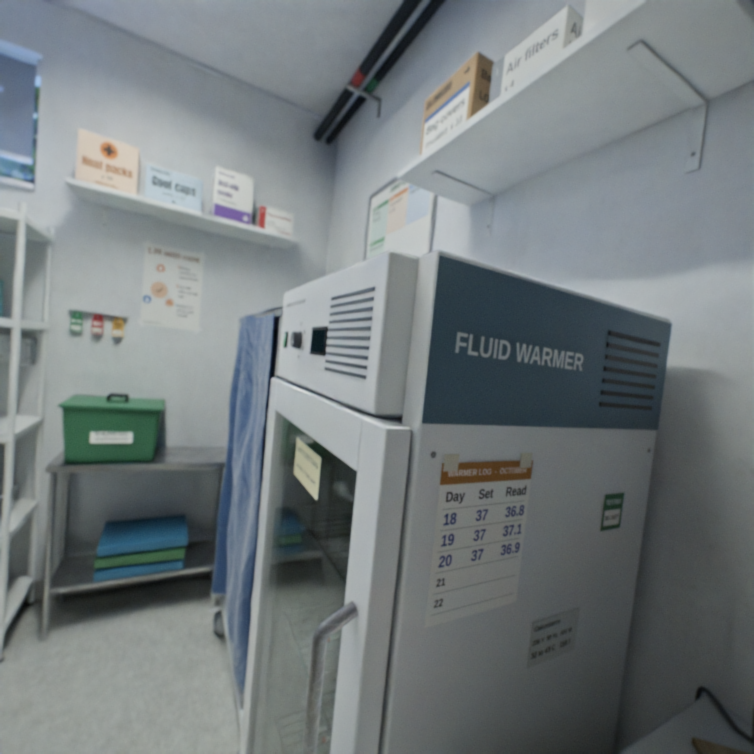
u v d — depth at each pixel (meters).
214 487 2.400
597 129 0.854
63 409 1.738
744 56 0.631
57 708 1.471
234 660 1.360
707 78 0.683
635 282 0.833
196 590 2.256
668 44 0.626
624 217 0.862
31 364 1.891
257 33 1.901
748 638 0.638
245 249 2.359
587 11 0.693
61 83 1.888
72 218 1.955
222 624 1.920
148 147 2.079
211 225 2.128
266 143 2.361
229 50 2.034
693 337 0.733
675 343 0.758
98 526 2.129
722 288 0.698
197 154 2.192
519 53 0.853
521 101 0.795
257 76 2.205
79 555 2.058
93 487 2.101
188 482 2.327
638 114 0.793
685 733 0.579
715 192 0.717
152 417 1.906
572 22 0.765
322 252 2.592
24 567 1.992
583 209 0.953
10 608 1.748
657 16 0.582
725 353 0.688
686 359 0.740
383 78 2.016
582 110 0.800
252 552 1.267
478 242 1.285
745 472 0.654
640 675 0.776
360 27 1.797
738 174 0.688
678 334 0.755
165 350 2.205
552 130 0.876
